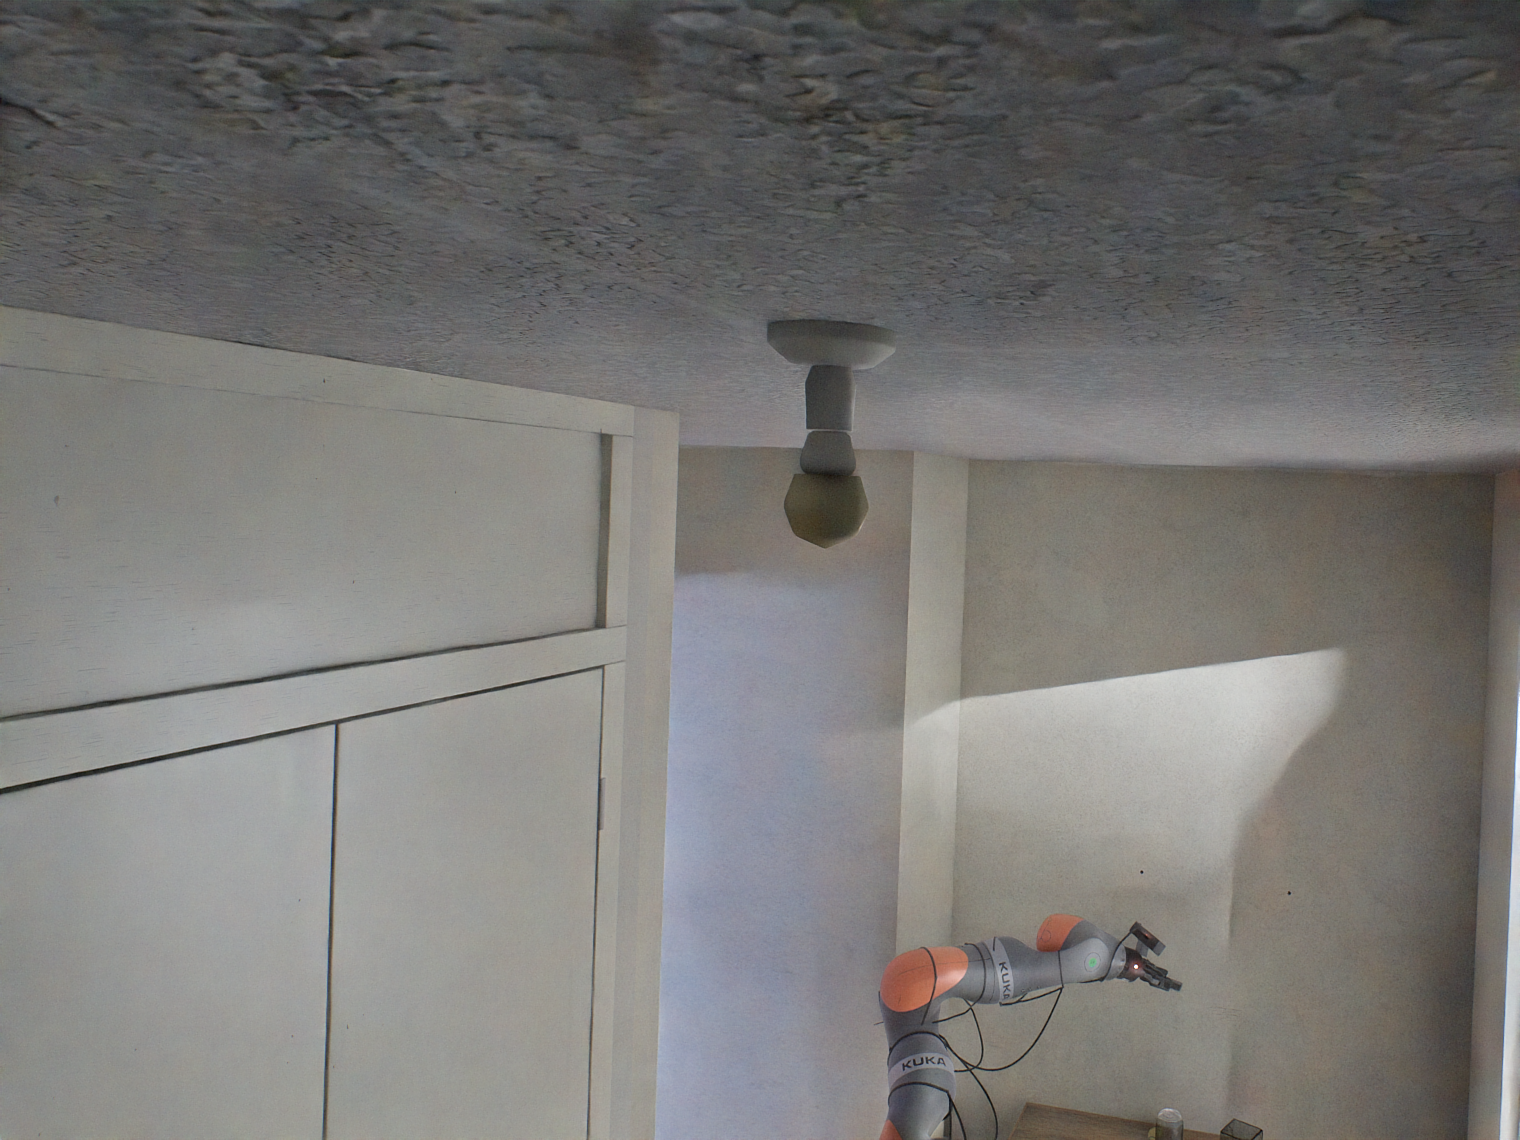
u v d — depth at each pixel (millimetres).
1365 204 429
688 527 2821
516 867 1379
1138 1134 2883
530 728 1393
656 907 1697
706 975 2810
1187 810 2938
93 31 307
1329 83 311
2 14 297
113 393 915
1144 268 558
